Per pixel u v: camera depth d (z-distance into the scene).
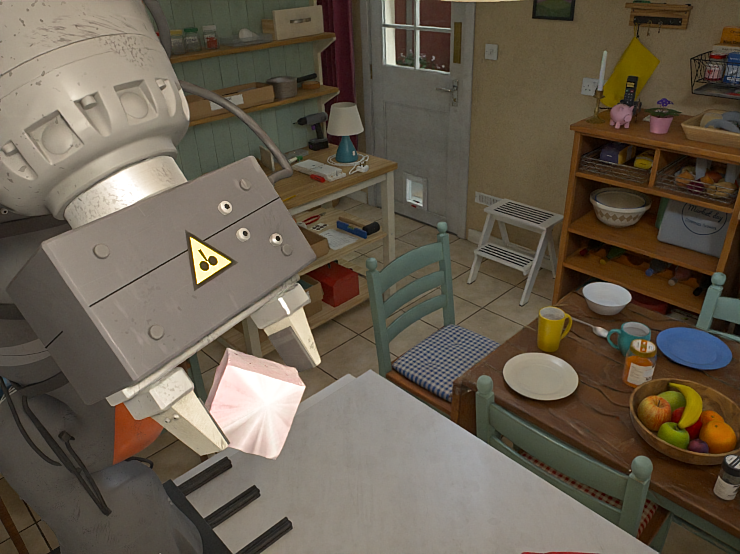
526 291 3.324
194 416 0.250
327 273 3.151
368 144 4.482
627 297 1.902
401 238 4.184
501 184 3.742
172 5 2.516
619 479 1.240
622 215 2.822
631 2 2.790
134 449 0.854
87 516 0.862
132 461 0.979
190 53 2.509
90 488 0.873
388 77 4.106
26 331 0.653
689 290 2.757
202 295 0.251
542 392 1.583
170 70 0.264
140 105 0.242
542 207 3.583
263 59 2.916
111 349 0.220
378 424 1.369
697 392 1.493
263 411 0.277
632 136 2.518
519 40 3.282
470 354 2.178
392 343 3.081
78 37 0.225
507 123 3.541
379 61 4.110
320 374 2.877
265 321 0.311
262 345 2.867
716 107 2.694
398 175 4.417
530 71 3.305
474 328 3.174
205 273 0.256
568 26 3.053
